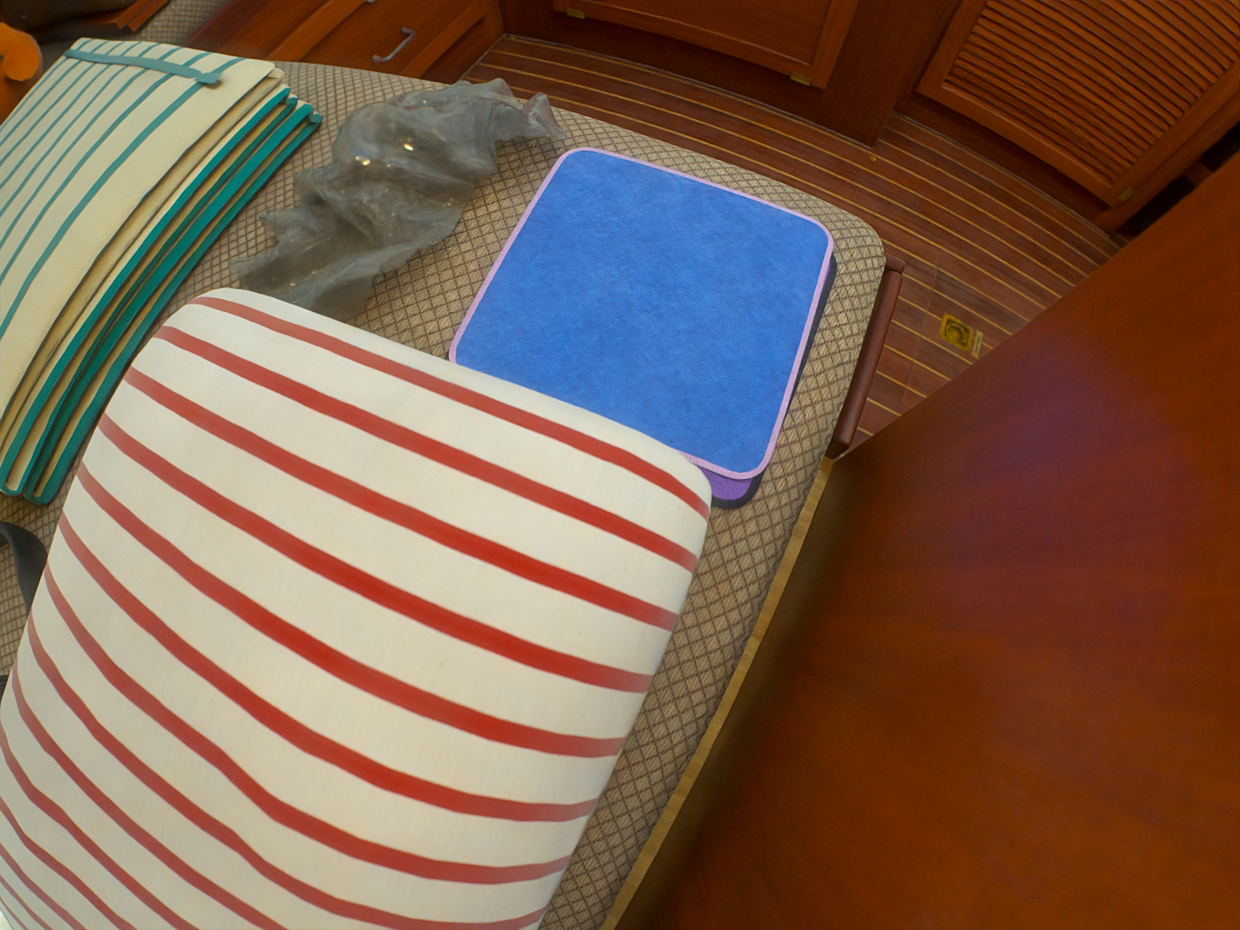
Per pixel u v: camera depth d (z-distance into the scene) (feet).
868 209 3.400
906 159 3.512
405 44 2.802
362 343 0.804
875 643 0.700
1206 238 0.293
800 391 1.055
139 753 0.541
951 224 3.387
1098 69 2.281
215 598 0.597
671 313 1.063
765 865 0.657
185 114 0.921
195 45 1.731
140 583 0.613
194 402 0.685
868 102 3.164
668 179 1.140
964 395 0.735
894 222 3.379
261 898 0.508
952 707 0.467
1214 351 0.274
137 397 0.707
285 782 0.524
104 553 0.635
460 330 1.060
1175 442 0.301
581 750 0.662
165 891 0.501
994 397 0.638
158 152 0.902
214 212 1.083
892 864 0.422
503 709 0.607
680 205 1.121
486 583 0.651
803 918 0.499
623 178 1.139
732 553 0.993
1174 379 0.316
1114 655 0.297
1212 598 0.228
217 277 1.128
